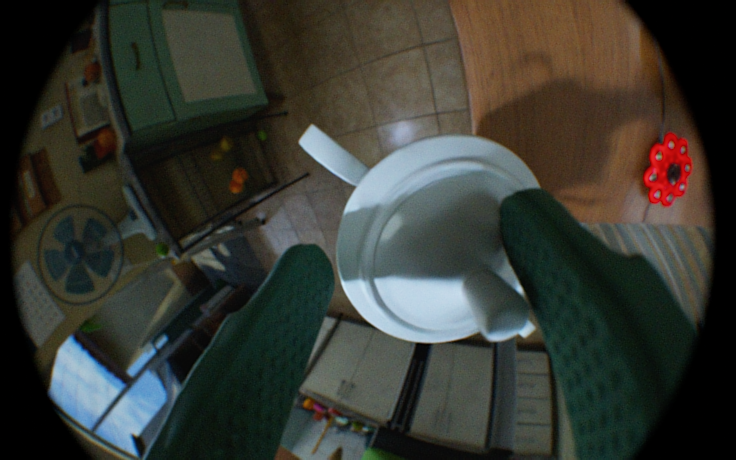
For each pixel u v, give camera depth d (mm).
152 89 427
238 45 673
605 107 100
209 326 2255
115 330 2375
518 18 98
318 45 780
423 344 738
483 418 933
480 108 159
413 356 702
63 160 330
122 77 322
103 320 2190
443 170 63
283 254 68
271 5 700
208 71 590
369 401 1246
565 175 152
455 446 827
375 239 73
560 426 674
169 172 796
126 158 427
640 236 235
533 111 138
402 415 531
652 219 111
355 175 72
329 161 64
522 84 130
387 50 702
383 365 1473
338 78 851
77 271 331
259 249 2107
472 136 64
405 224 68
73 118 255
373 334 1755
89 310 446
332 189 1249
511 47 116
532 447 659
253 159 1251
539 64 113
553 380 972
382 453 294
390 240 71
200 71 562
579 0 57
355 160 67
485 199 63
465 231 61
